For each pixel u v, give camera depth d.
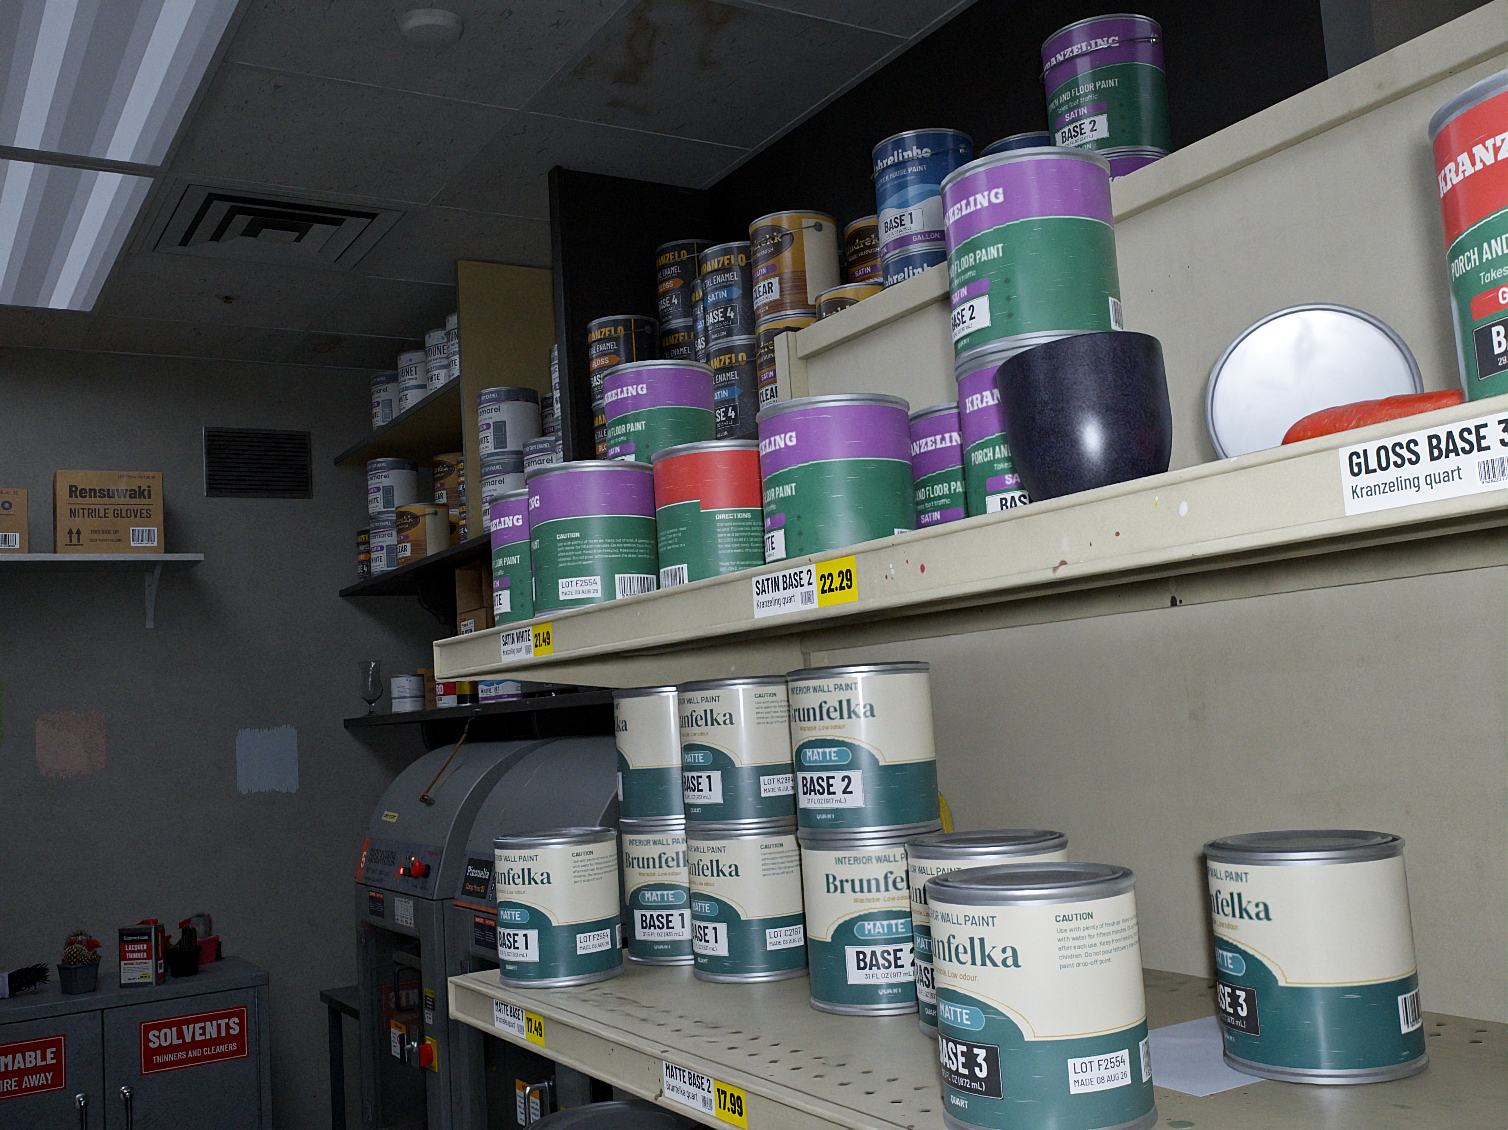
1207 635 1.094
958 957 0.718
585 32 2.779
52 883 4.492
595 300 3.431
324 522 5.069
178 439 4.850
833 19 2.795
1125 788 1.166
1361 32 2.144
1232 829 1.074
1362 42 2.142
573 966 1.203
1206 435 1.094
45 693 4.548
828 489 0.955
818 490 0.957
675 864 1.274
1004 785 1.290
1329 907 0.769
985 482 0.880
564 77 2.960
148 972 4.212
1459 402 0.601
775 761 1.183
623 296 3.472
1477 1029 0.860
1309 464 0.522
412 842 3.771
